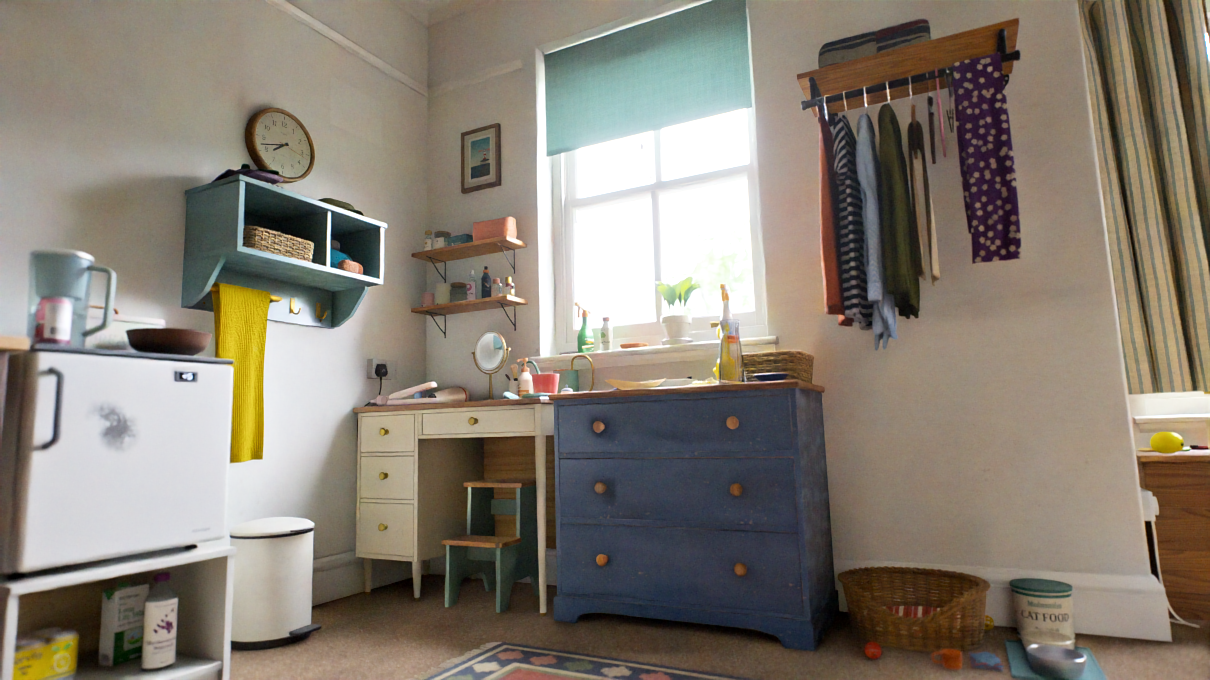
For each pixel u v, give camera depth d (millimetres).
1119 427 2027
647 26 2958
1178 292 2581
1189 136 2624
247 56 2565
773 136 2607
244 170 2279
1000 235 1932
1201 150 2512
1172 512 2162
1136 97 2606
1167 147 2542
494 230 3013
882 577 2218
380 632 2219
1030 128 2213
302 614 2166
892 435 2309
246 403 2314
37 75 1954
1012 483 2136
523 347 3037
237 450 2282
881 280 1901
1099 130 2648
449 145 3362
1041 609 1923
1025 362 2153
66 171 1999
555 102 3142
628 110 2959
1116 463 2021
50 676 1644
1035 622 1931
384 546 2694
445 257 3213
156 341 1776
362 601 2642
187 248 2277
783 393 2036
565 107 3113
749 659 1863
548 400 2452
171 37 2312
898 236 1885
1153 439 2264
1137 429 2644
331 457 2749
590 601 2243
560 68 3148
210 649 1833
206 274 2214
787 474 2006
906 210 1929
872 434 2338
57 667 1658
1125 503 2002
